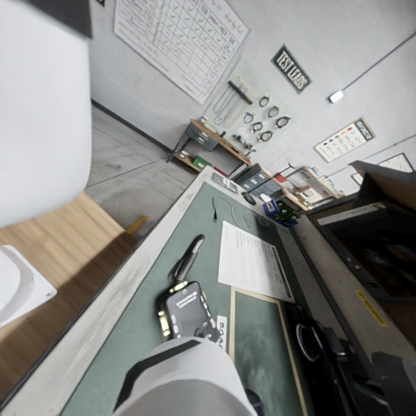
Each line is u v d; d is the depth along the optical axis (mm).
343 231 462
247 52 1427
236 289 258
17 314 157
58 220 245
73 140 55
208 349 85
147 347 141
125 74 1734
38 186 60
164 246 233
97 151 1430
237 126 1964
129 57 1606
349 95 1547
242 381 167
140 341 141
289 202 2963
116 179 1314
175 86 1744
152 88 1800
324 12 1181
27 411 91
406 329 350
